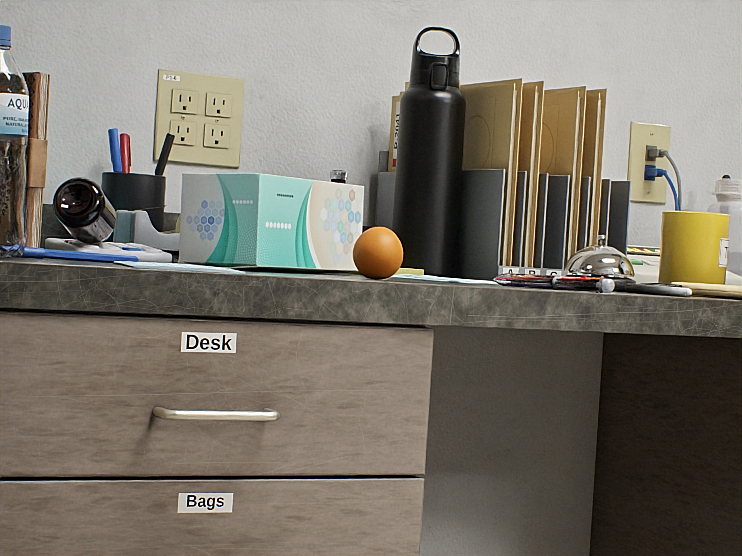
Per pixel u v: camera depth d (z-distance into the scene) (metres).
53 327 1.444
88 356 1.459
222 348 1.515
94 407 1.464
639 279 2.167
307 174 2.263
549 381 2.452
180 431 1.501
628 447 2.424
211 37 2.192
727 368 2.245
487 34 2.381
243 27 2.212
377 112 2.307
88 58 2.119
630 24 2.491
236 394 1.524
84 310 1.452
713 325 1.762
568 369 2.466
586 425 2.485
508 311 1.647
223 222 1.705
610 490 2.457
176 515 1.502
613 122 2.485
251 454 1.533
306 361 1.554
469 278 2.064
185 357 1.500
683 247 2.013
